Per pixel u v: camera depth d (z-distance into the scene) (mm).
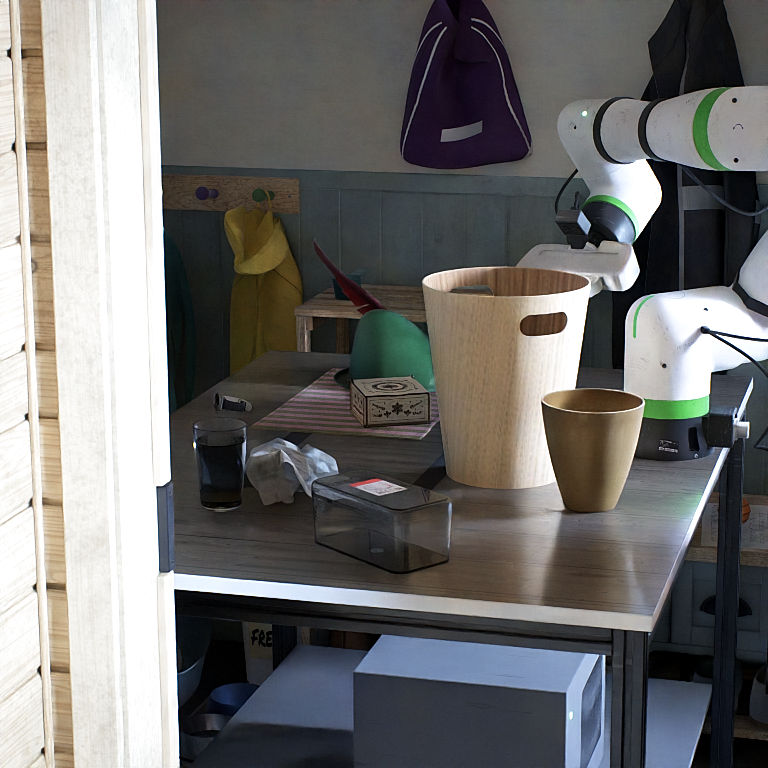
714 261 4047
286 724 3640
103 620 2116
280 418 3380
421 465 3097
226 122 4431
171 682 2228
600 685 3415
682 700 3739
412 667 3187
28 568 2114
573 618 2459
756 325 3157
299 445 3218
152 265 2111
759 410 4234
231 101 4417
